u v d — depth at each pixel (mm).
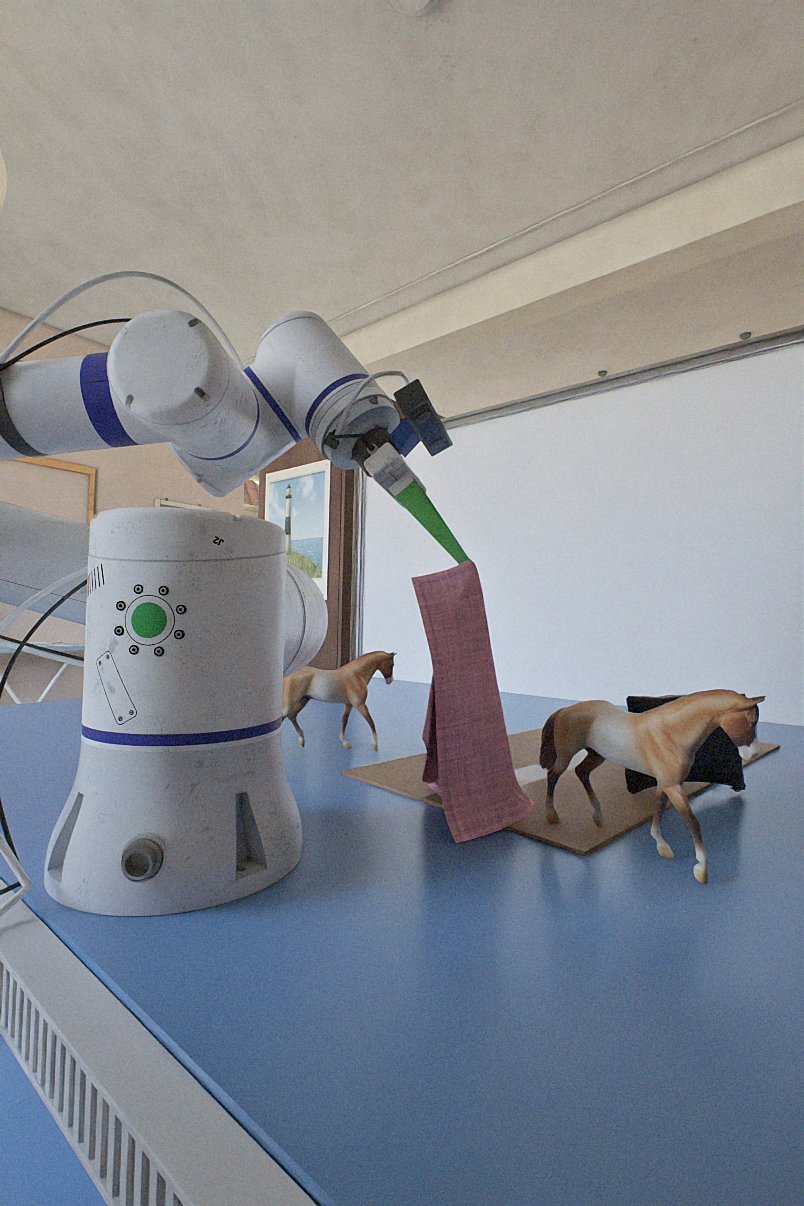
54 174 2269
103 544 429
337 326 3409
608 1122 236
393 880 449
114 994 315
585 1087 254
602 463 1482
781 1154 223
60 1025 289
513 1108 242
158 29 1696
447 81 1840
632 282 2518
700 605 1319
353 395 584
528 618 1603
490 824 552
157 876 392
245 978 324
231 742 434
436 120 1985
